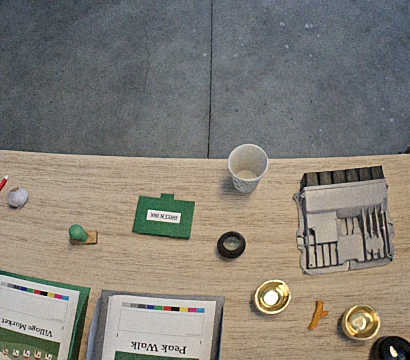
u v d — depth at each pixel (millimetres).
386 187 753
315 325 651
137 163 955
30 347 734
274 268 753
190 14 2383
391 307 641
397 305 640
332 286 699
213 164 916
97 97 2175
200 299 745
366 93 1867
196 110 2016
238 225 824
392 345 571
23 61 2428
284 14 2252
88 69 2295
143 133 2001
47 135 2099
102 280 809
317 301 680
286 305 662
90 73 2276
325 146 1767
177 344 696
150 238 846
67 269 836
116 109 2110
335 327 648
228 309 724
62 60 2370
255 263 769
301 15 2225
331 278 710
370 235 712
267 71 2062
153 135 1984
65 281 820
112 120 2077
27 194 938
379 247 694
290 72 2030
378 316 602
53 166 991
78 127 2091
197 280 773
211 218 845
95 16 2523
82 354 717
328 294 692
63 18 2570
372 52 1990
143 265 814
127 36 2378
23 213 932
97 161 977
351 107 1845
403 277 667
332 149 1750
